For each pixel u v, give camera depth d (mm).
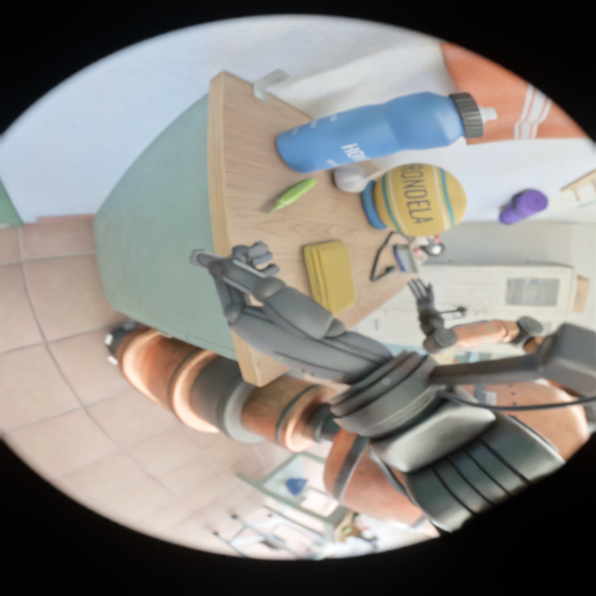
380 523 3238
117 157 301
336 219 324
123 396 736
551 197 600
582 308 1066
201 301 262
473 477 52
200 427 508
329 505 2867
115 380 724
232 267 119
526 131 154
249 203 196
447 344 442
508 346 1444
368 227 428
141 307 422
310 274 265
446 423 72
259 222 208
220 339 259
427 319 507
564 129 119
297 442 388
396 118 140
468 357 2044
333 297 274
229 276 118
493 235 1728
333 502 3024
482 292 1535
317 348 104
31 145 160
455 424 71
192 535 711
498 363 61
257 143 196
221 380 482
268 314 112
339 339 106
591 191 404
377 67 143
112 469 578
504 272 1390
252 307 119
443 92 173
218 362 549
